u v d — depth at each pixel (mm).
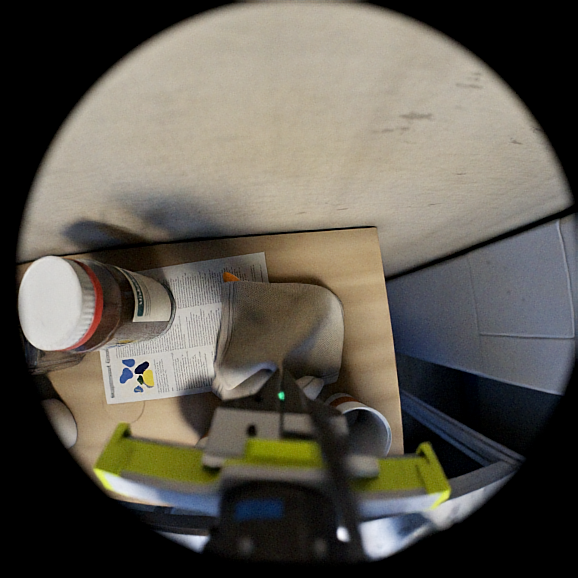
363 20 91
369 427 296
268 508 89
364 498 112
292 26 94
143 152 164
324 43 104
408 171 232
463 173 240
